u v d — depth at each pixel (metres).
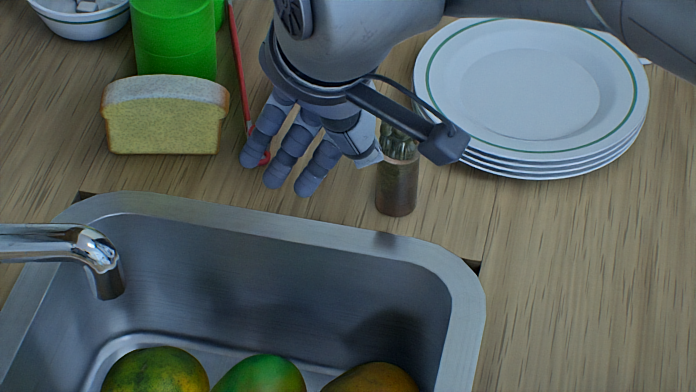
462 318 0.975
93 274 0.844
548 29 1.147
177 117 1.058
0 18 1.198
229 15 1.169
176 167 1.076
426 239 1.028
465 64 1.126
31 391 0.991
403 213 1.040
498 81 1.117
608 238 1.032
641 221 1.044
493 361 0.951
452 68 1.116
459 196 1.059
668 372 0.947
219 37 1.185
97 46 1.174
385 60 1.168
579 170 1.056
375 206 1.050
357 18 0.705
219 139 1.075
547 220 1.043
